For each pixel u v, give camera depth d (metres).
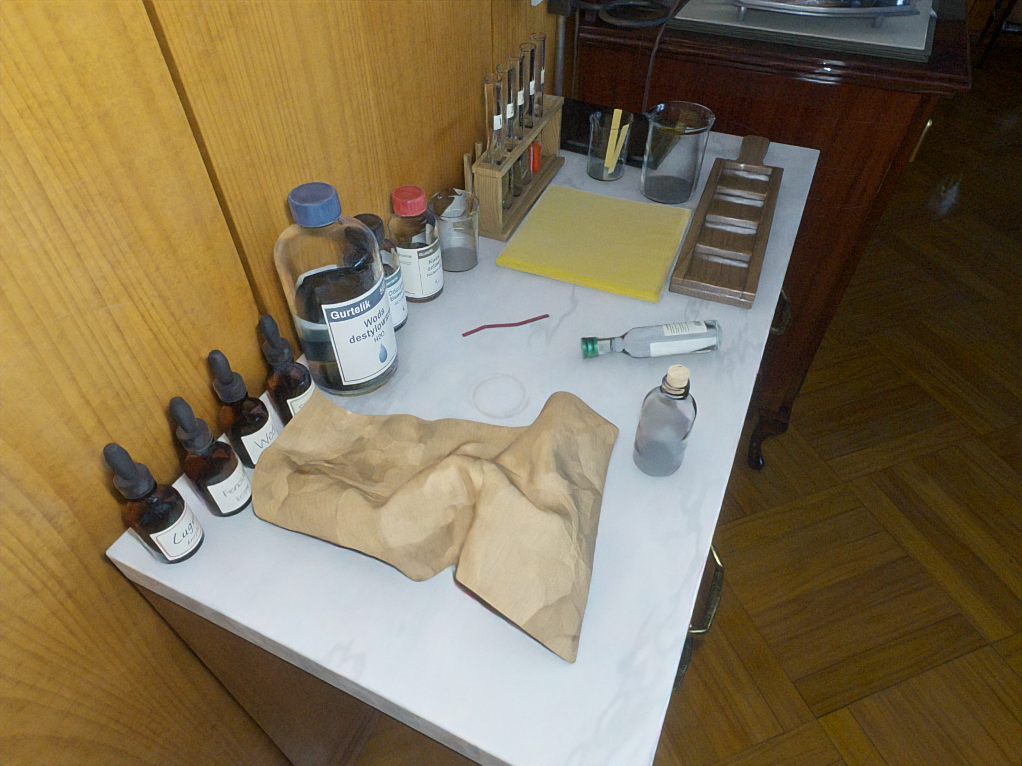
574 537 0.427
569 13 0.822
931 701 1.167
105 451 0.390
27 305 0.390
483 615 0.433
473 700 0.397
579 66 1.142
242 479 0.478
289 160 0.553
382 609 0.437
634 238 0.730
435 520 0.438
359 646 0.420
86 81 0.383
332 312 0.498
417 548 0.433
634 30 0.985
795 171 0.844
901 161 0.973
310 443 0.527
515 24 0.865
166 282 0.475
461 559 0.402
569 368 0.596
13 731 0.476
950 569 1.342
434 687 0.402
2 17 0.337
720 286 0.647
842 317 1.894
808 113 0.967
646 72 1.026
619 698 0.397
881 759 1.104
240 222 0.523
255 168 0.520
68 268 0.406
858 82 0.904
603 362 0.601
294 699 0.539
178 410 0.419
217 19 0.450
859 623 1.264
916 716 1.150
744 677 1.195
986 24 3.260
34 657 0.472
